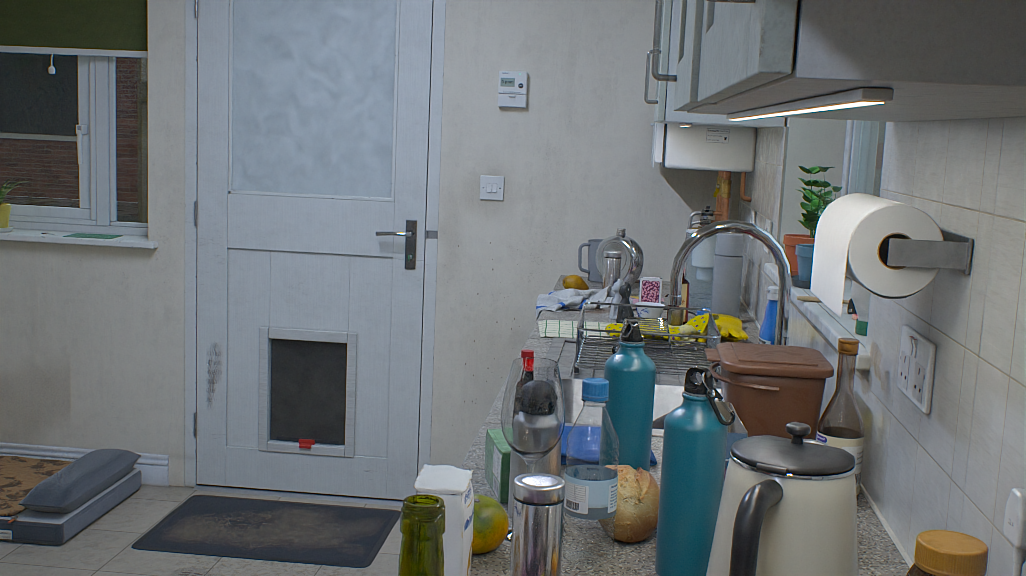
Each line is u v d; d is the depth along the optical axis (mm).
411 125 4030
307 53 4048
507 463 1556
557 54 3941
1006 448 1089
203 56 4073
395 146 4049
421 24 3975
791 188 2847
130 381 4280
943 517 1283
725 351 1798
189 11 4055
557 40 3934
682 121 2881
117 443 4322
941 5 583
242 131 4114
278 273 4169
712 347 2558
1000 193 1152
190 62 4081
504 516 1377
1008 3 579
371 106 4051
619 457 1589
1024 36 581
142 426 4301
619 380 1576
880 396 1628
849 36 590
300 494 4266
